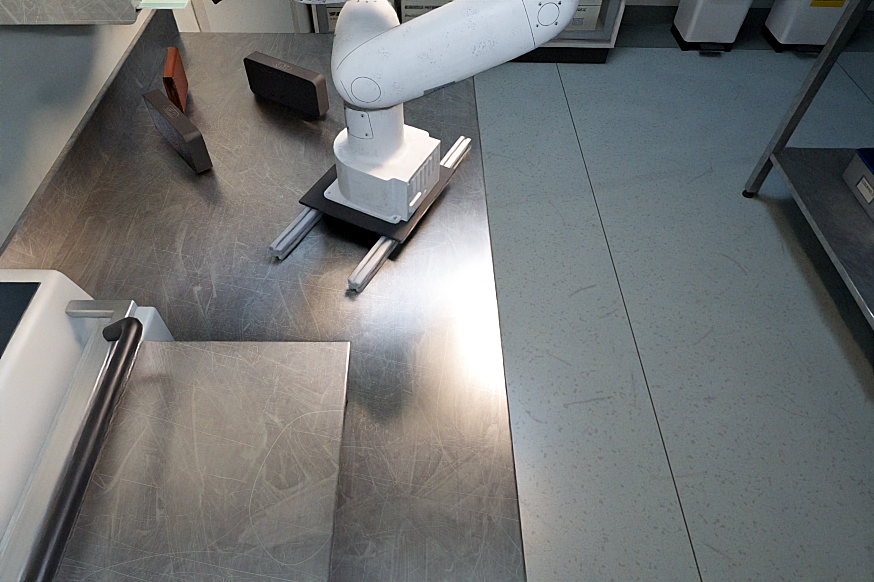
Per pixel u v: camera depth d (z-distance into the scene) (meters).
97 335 0.575
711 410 1.674
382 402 0.676
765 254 2.075
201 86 1.090
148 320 0.642
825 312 1.911
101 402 0.495
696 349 1.808
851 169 1.956
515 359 1.773
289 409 0.571
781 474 1.554
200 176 0.925
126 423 0.558
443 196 0.905
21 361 0.540
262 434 0.554
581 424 1.639
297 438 0.552
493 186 2.282
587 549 1.425
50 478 0.482
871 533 1.458
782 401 1.696
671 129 2.548
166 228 0.850
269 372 0.598
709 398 1.699
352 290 0.781
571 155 2.416
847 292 1.968
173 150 0.966
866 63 2.955
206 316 0.749
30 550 0.447
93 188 0.903
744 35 3.113
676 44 3.033
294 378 0.594
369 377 0.696
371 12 0.635
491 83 2.756
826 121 2.614
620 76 2.819
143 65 1.062
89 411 0.527
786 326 1.871
